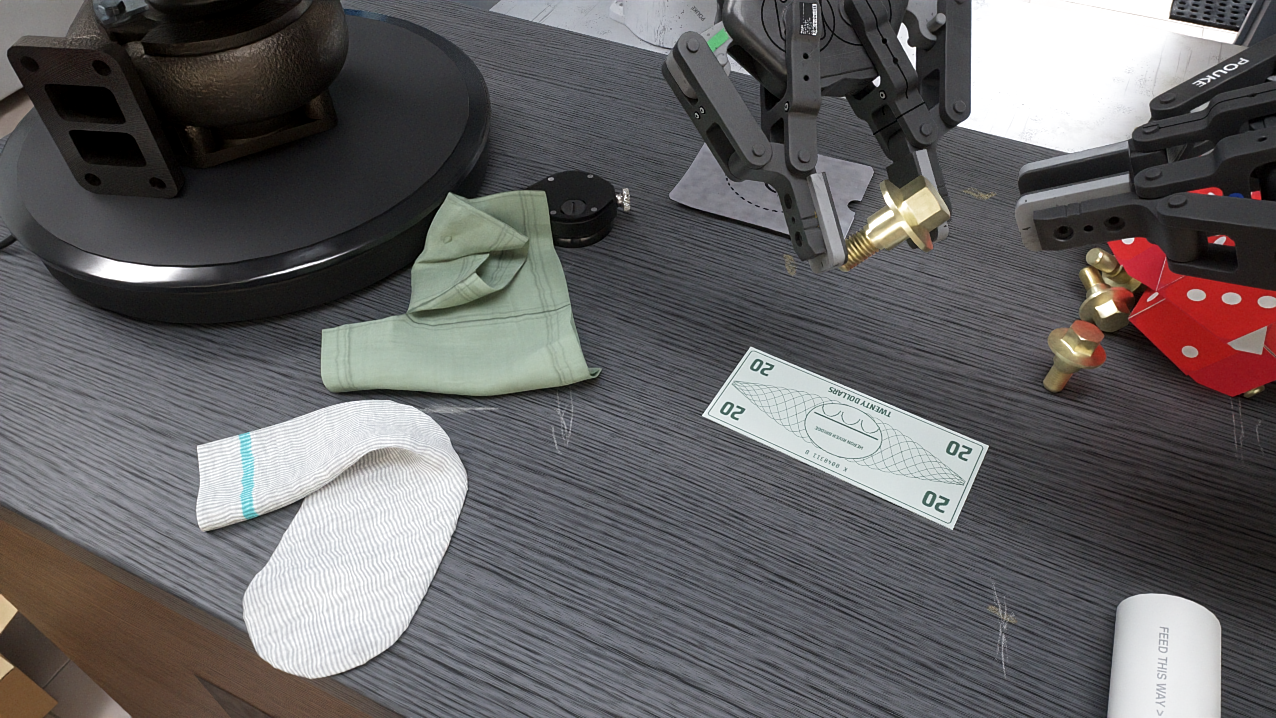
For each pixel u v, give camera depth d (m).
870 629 0.478
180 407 0.581
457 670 0.466
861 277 0.653
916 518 0.522
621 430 0.565
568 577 0.500
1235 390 0.572
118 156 0.629
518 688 0.460
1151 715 0.408
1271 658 0.467
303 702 0.603
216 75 0.593
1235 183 0.299
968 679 0.460
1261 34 1.665
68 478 0.546
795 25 0.367
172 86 0.596
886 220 0.371
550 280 0.649
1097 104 1.001
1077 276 0.651
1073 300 0.635
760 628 0.479
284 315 0.634
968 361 0.599
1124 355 0.602
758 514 0.525
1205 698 0.412
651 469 0.546
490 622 0.483
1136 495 0.531
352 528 0.518
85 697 1.478
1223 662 0.465
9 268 0.668
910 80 0.381
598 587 0.495
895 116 0.387
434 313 0.630
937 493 0.532
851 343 0.611
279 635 0.476
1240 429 0.561
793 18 0.367
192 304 0.605
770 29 0.374
